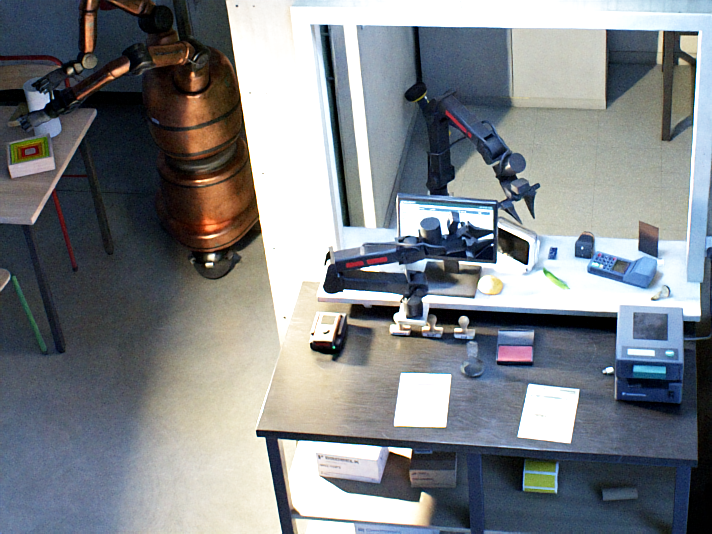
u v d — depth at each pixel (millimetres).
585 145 6701
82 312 6004
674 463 3894
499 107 7026
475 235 4218
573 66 6808
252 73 4215
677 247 4501
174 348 5772
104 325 5924
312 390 4222
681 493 3992
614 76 7172
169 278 6144
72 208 6625
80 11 5579
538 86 6906
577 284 4395
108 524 5033
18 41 7138
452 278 4447
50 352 5812
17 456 5343
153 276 6164
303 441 4592
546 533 4202
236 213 6035
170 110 5695
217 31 6895
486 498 4333
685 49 7166
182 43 5477
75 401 5564
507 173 4365
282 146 4350
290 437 4102
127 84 7171
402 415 4105
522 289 4398
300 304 4547
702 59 3911
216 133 5799
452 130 6895
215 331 5838
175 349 5767
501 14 3942
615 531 4186
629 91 7048
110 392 5590
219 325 5866
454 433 4032
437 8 3980
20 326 5961
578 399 4100
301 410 4157
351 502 4365
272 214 4510
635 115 6871
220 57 5807
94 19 5597
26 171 5578
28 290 6154
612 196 6361
